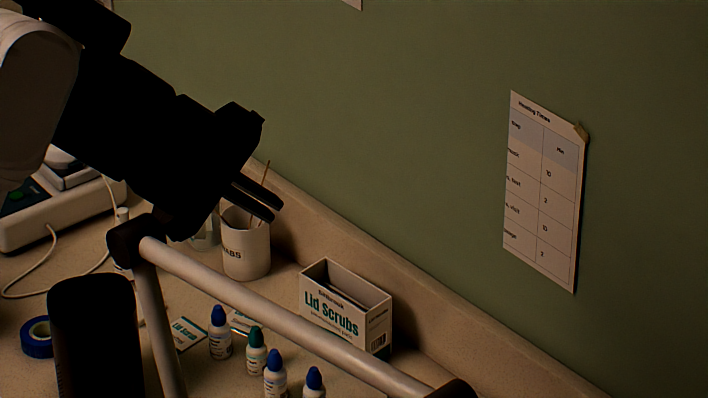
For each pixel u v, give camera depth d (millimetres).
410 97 1729
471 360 1776
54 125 1166
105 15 1218
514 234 1671
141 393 1761
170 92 1243
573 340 1658
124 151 1215
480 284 1750
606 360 1628
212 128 1256
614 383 1631
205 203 1269
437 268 1804
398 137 1773
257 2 1900
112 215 2089
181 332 1879
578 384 1654
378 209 1854
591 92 1505
